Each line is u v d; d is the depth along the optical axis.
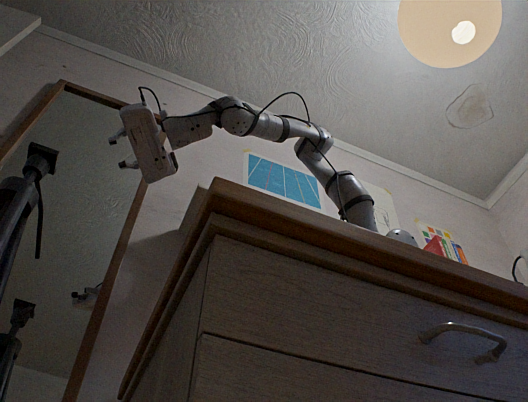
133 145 1.067
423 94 2.182
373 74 2.122
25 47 1.780
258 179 1.785
